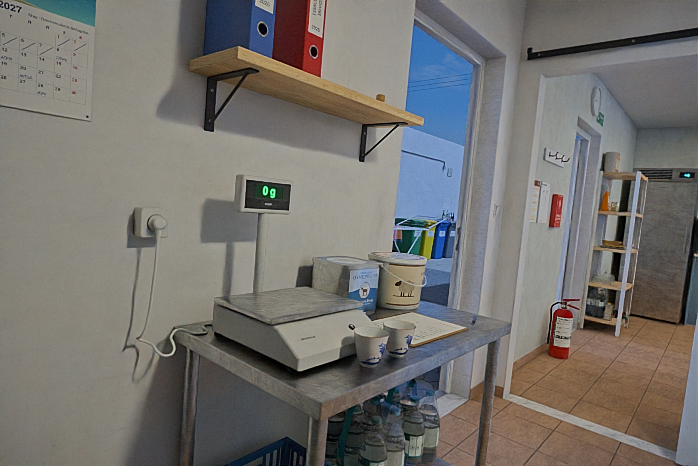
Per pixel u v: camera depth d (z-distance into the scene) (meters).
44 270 0.929
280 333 0.938
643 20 2.303
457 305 2.751
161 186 1.100
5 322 0.887
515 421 2.494
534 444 2.257
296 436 1.580
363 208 1.723
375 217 1.789
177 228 1.146
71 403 0.998
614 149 5.193
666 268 5.435
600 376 3.355
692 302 5.398
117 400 1.077
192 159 1.155
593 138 4.674
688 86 4.257
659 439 2.423
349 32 1.550
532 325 3.546
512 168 2.758
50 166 0.916
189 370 1.156
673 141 5.993
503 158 2.713
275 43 1.204
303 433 1.607
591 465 2.105
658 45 2.260
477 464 1.545
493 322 1.506
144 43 1.030
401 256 1.638
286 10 1.175
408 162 10.091
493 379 1.516
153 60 1.050
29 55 0.863
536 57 2.630
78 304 0.986
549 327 3.802
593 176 4.673
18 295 0.899
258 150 1.312
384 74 1.727
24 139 0.877
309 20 1.131
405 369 1.011
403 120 1.513
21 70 0.857
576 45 2.516
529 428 2.425
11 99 0.850
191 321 1.207
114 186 1.016
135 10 1.007
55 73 0.900
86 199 0.975
